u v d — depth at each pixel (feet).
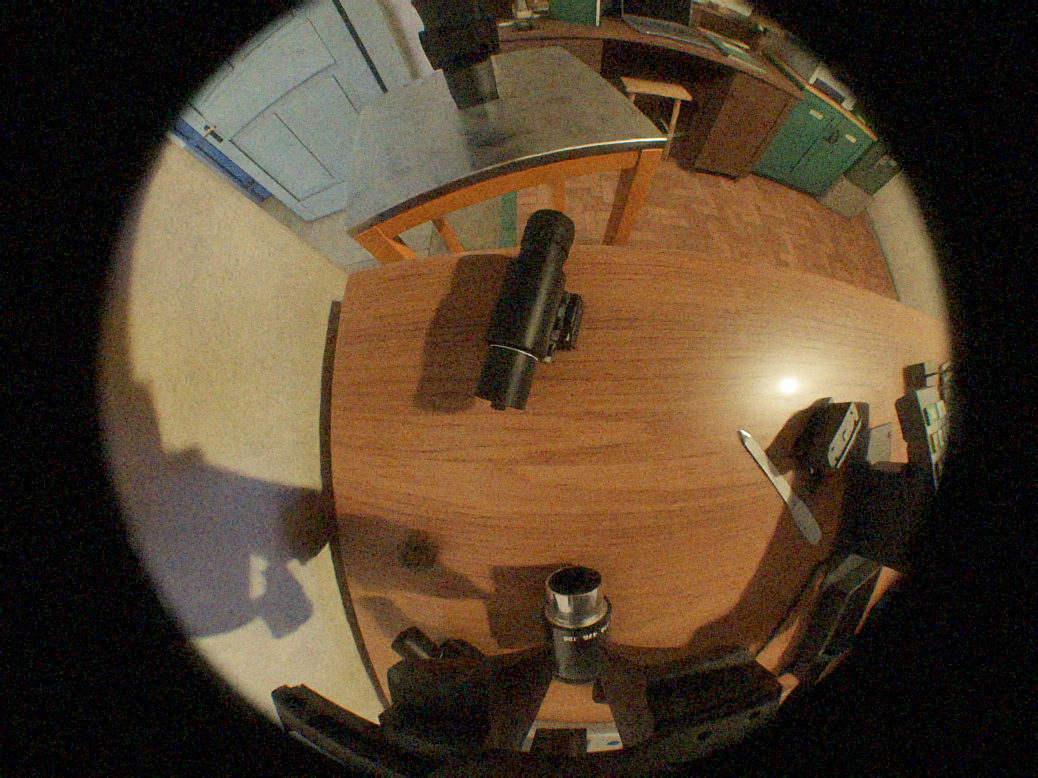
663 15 1.336
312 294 0.700
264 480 0.490
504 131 0.755
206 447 0.331
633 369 0.509
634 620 0.427
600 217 3.807
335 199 4.082
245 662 0.181
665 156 3.789
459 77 0.653
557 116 0.747
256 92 1.245
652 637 0.412
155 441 0.198
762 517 0.426
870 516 0.293
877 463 0.348
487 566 0.483
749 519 0.431
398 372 0.559
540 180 0.847
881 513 0.255
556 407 0.515
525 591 0.466
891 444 0.358
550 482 0.497
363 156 0.828
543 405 0.518
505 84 0.818
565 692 0.402
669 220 3.692
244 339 0.460
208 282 0.334
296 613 0.438
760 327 0.488
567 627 0.338
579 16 1.472
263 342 0.524
